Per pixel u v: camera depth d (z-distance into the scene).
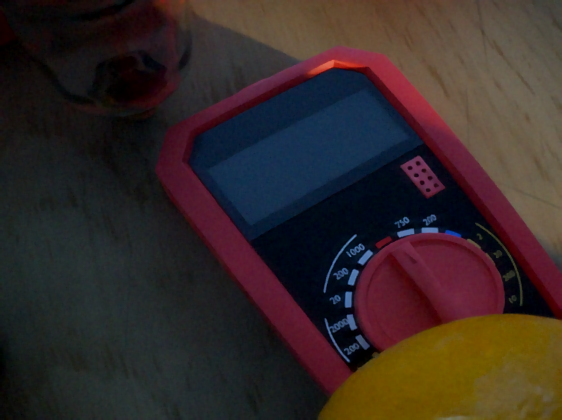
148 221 0.179
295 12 0.198
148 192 0.181
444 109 0.194
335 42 0.196
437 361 0.093
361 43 0.197
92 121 0.184
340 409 0.099
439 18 0.202
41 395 0.165
